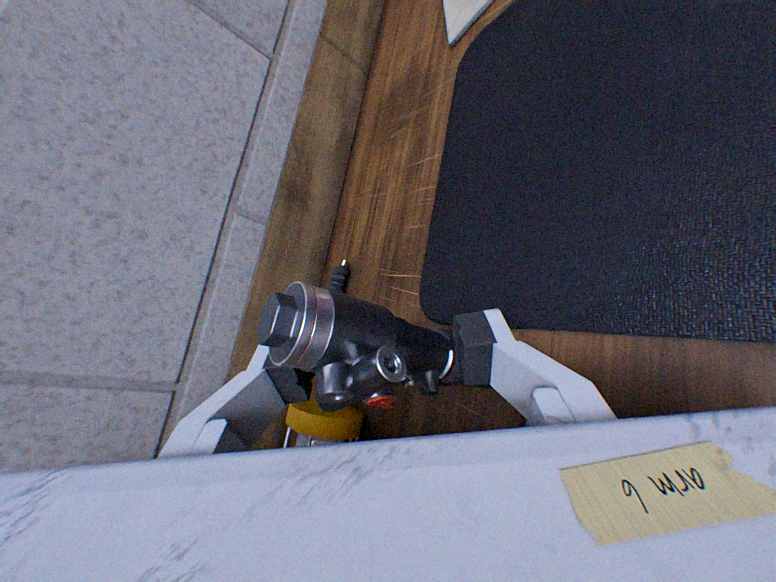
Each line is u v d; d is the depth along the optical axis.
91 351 0.269
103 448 0.272
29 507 0.057
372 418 0.243
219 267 0.332
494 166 0.207
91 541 0.051
